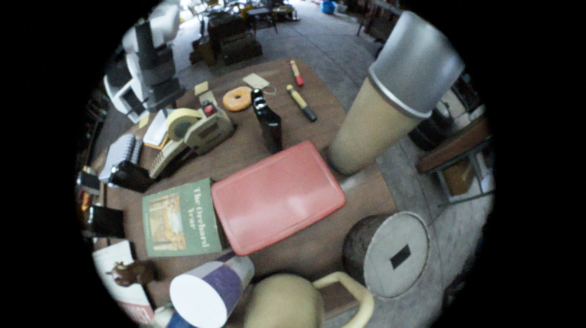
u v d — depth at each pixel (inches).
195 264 10.05
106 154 13.07
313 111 14.34
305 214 8.80
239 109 14.00
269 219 8.74
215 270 5.96
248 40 52.86
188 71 62.23
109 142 50.88
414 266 6.41
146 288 8.61
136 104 15.95
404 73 3.24
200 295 4.31
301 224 8.58
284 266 10.17
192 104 15.28
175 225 9.95
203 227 9.97
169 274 9.53
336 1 101.62
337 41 69.50
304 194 9.16
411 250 6.80
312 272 9.96
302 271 10.01
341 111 14.38
